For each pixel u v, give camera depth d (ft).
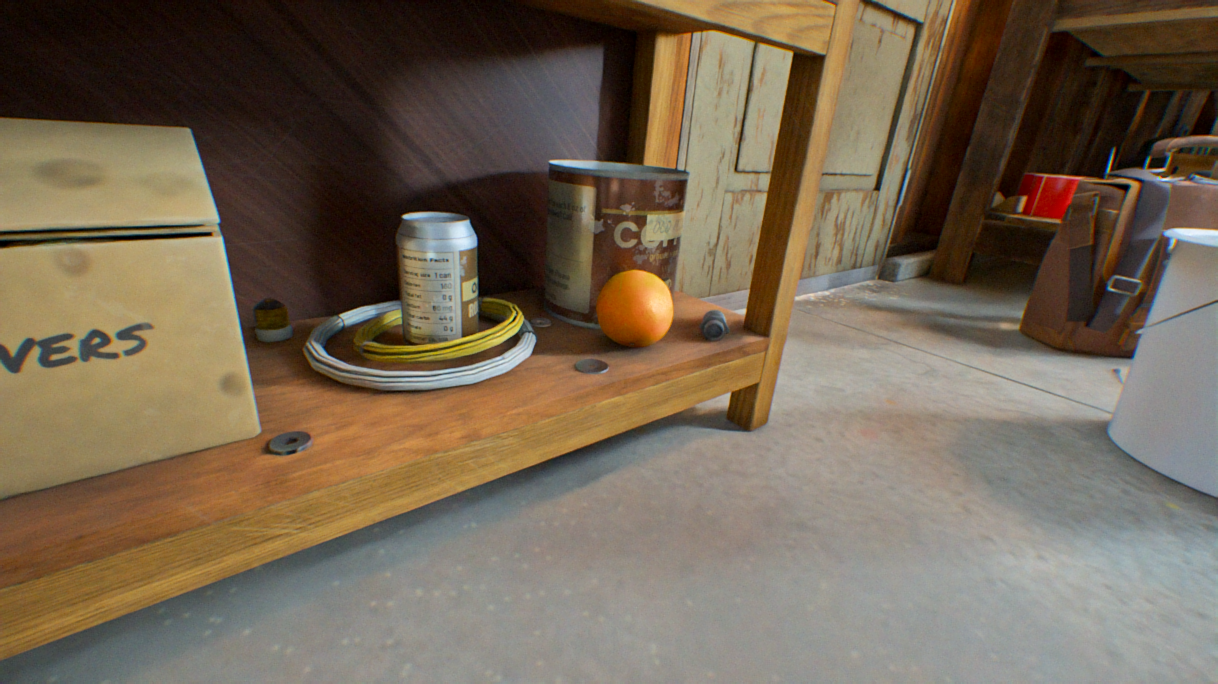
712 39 2.632
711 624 1.237
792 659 1.167
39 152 0.894
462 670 1.089
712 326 1.822
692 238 3.035
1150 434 2.033
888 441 2.090
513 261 2.168
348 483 1.078
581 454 1.848
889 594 1.360
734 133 3.021
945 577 1.430
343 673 1.065
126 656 1.065
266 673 1.053
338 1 1.518
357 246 1.773
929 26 3.867
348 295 1.808
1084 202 3.093
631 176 1.667
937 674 1.159
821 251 3.989
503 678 1.079
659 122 2.241
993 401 2.514
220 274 0.966
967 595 1.377
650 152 2.265
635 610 1.257
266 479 0.983
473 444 1.243
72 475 0.926
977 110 4.953
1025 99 4.284
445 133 1.828
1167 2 3.650
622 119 2.268
